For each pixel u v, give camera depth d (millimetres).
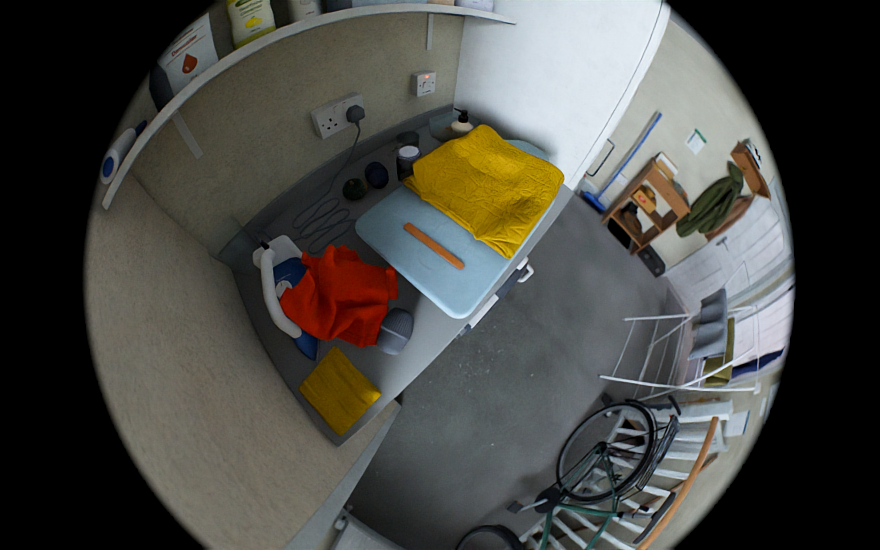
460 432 1122
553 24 257
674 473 308
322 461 275
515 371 1282
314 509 153
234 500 66
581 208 1873
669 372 1261
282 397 341
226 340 288
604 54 242
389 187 612
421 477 988
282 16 121
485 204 470
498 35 392
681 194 968
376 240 433
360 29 281
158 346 104
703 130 472
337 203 573
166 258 187
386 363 435
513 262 543
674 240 1354
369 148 653
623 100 315
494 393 1225
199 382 155
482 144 494
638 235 1557
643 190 1285
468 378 1255
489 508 894
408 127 702
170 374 105
